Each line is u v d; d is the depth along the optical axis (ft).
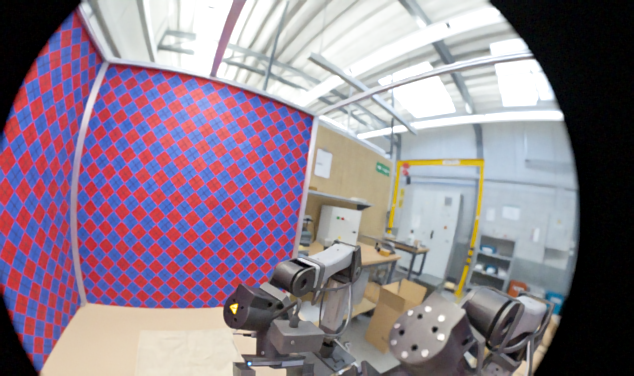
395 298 4.423
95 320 1.433
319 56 3.936
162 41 6.194
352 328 5.782
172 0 4.269
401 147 16.179
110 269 1.821
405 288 5.418
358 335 5.370
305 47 8.077
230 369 1.554
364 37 6.240
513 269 6.592
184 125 2.090
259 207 2.811
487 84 5.255
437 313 0.381
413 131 6.526
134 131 1.775
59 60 0.558
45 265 0.907
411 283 5.277
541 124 4.368
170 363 1.384
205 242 2.482
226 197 2.542
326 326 1.771
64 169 1.196
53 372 0.500
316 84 11.131
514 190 6.978
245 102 2.429
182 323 2.090
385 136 14.934
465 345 0.318
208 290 2.587
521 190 6.481
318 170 6.457
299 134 2.950
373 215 8.412
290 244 3.190
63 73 0.692
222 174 2.463
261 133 2.636
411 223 13.198
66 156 1.188
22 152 0.526
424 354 0.314
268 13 5.811
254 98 2.480
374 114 14.229
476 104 7.416
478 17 1.728
